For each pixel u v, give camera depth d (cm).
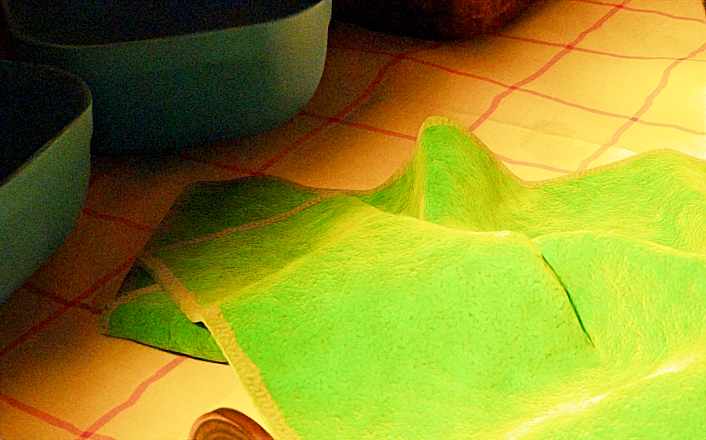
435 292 40.3
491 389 40.2
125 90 49.7
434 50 58.9
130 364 42.7
